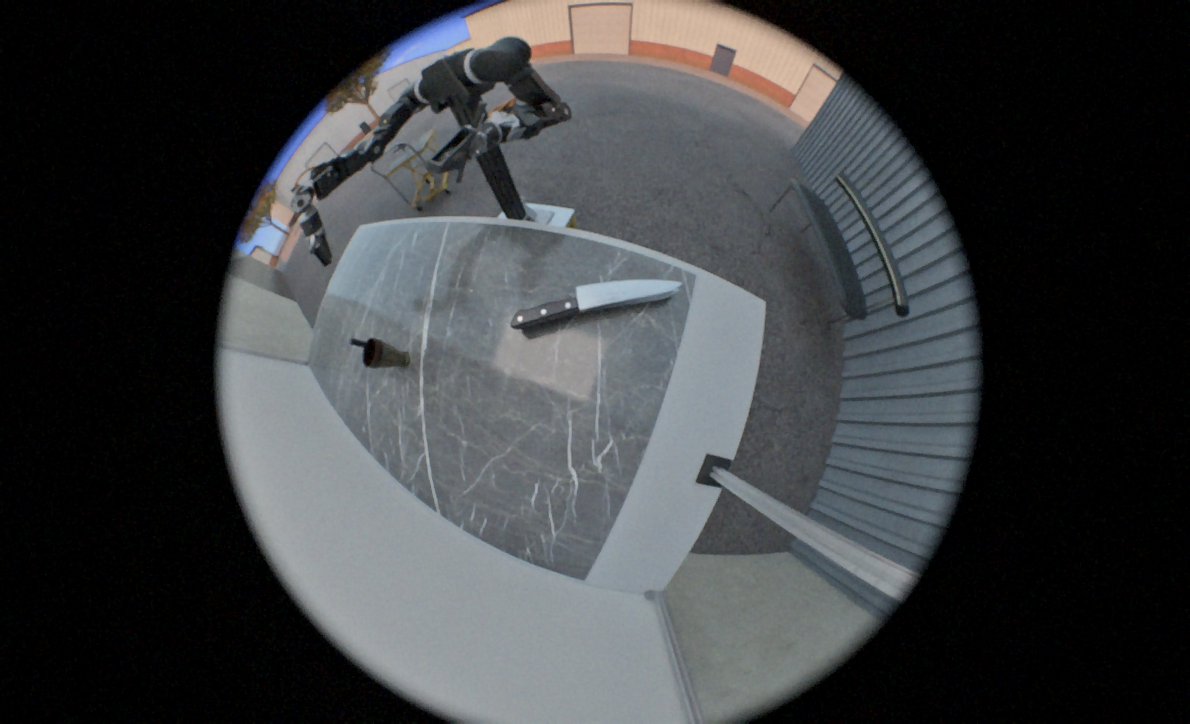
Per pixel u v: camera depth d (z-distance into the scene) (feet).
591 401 1.195
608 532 1.092
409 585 0.451
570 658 0.409
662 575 1.037
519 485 1.136
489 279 1.302
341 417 1.187
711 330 1.245
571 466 1.150
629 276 1.286
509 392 1.206
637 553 1.072
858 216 2.628
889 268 1.508
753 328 1.244
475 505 1.115
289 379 0.794
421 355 1.245
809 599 1.186
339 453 0.875
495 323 1.260
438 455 1.157
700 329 1.246
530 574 0.985
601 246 1.318
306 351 2.926
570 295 1.274
